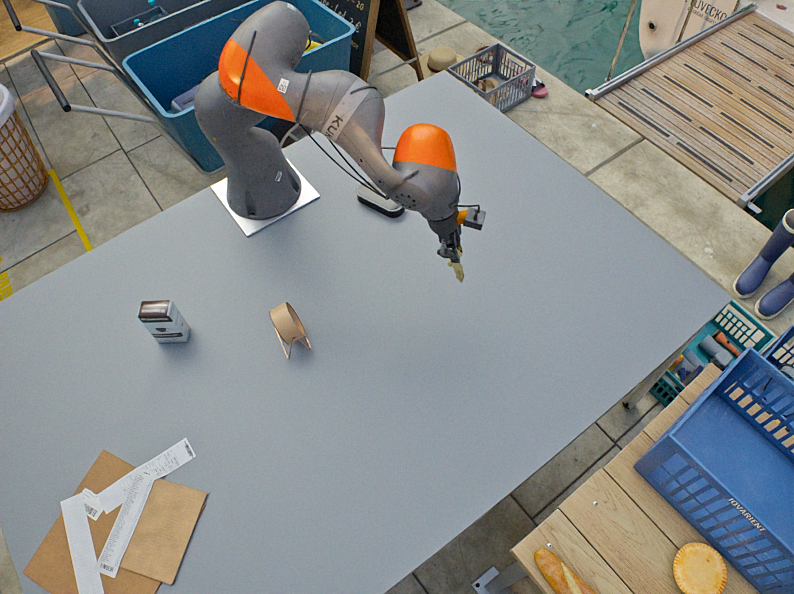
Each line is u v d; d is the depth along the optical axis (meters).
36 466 1.306
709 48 3.492
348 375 1.421
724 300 1.506
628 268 1.574
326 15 2.567
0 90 2.600
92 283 1.602
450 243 1.303
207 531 1.221
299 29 1.050
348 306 1.532
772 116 3.115
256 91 1.032
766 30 3.626
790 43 3.544
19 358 1.472
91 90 3.428
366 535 1.211
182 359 1.459
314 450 1.318
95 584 1.155
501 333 1.473
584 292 1.534
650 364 1.410
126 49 2.587
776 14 3.748
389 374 1.420
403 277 1.579
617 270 1.571
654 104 3.173
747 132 3.037
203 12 2.694
